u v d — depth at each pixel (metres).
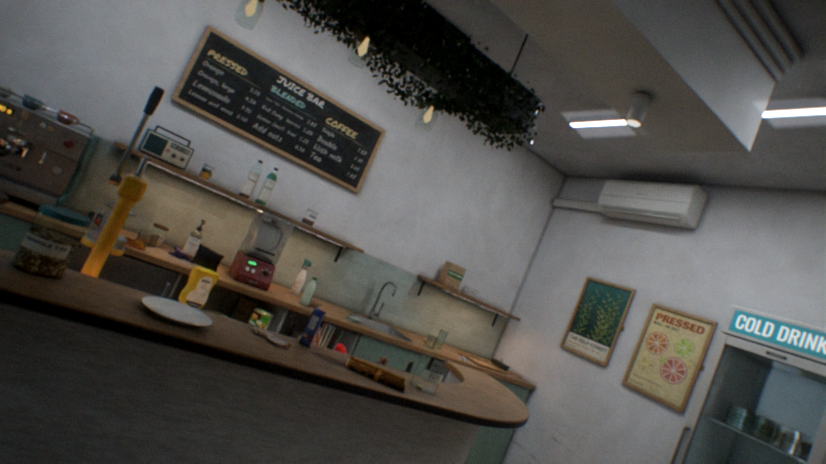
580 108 3.334
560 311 4.251
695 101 1.844
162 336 1.035
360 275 3.860
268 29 3.287
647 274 3.737
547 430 3.880
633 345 3.598
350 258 3.798
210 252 2.809
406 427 1.581
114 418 1.154
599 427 3.551
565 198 4.742
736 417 2.516
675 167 3.590
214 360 1.252
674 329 3.396
